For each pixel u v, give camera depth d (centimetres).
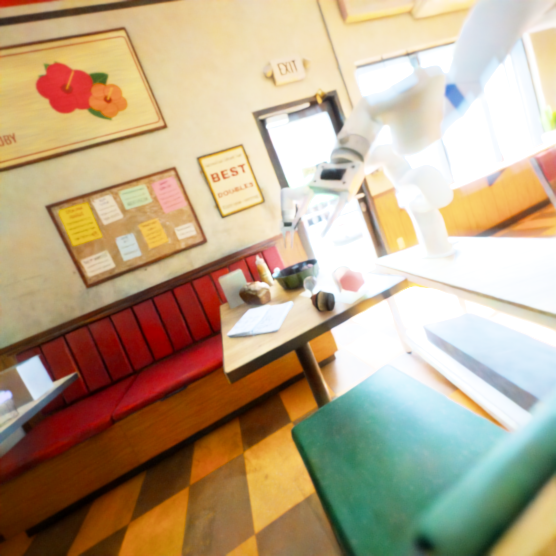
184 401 110.9
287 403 117.4
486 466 11.2
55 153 137.3
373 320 162.2
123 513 94.2
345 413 52.9
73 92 139.6
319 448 47.3
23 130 133.9
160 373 123.3
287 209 92.2
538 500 9.8
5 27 132.0
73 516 102.7
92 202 142.8
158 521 85.3
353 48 186.9
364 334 149.8
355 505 36.0
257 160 169.4
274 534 67.8
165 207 153.2
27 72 133.8
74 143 140.2
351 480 39.5
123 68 145.8
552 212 223.3
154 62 151.3
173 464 108.6
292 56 169.7
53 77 137.0
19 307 136.2
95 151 144.1
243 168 165.6
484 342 78.8
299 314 59.8
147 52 150.1
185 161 157.2
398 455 40.4
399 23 197.3
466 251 79.2
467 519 9.7
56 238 140.0
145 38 149.7
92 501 106.5
